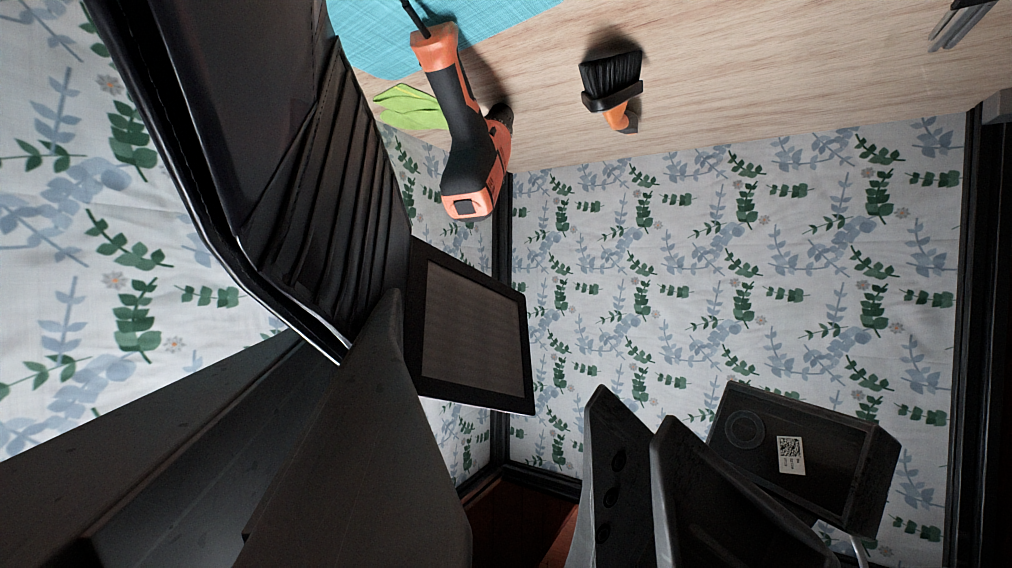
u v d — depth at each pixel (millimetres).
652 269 833
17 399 333
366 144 93
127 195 390
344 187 78
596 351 899
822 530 699
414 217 744
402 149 712
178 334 429
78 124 359
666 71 492
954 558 591
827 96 554
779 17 387
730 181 757
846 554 684
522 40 431
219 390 56
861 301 665
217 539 52
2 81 321
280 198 58
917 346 632
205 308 451
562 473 949
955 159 605
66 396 358
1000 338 560
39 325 342
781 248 719
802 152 700
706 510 125
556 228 941
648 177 832
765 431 187
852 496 154
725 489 128
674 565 116
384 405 55
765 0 364
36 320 341
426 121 632
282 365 65
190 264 437
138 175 397
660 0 366
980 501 577
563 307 937
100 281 375
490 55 461
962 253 595
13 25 325
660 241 823
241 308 484
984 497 572
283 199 59
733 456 194
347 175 80
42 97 340
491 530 1203
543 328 965
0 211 322
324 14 76
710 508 125
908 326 636
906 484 643
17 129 329
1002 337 559
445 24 379
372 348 70
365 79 522
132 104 391
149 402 53
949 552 609
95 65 368
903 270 638
